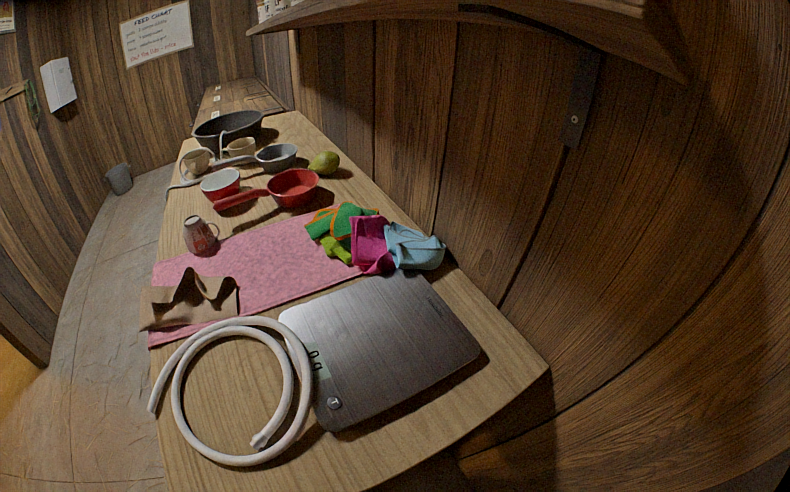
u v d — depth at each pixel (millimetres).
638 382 210
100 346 1022
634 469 193
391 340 378
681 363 157
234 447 261
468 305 442
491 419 539
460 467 792
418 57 414
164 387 304
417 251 483
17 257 757
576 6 56
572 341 307
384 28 460
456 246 496
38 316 853
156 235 1759
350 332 386
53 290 1091
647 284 199
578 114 220
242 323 393
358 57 581
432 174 498
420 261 473
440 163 467
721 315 117
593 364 277
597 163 226
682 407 147
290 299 443
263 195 608
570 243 285
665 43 51
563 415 332
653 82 140
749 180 81
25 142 858
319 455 268
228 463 235
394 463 263
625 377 228
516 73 271
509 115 306
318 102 946
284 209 635
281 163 749
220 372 340
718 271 122
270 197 674
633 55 110
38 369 744
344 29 590
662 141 154
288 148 824
